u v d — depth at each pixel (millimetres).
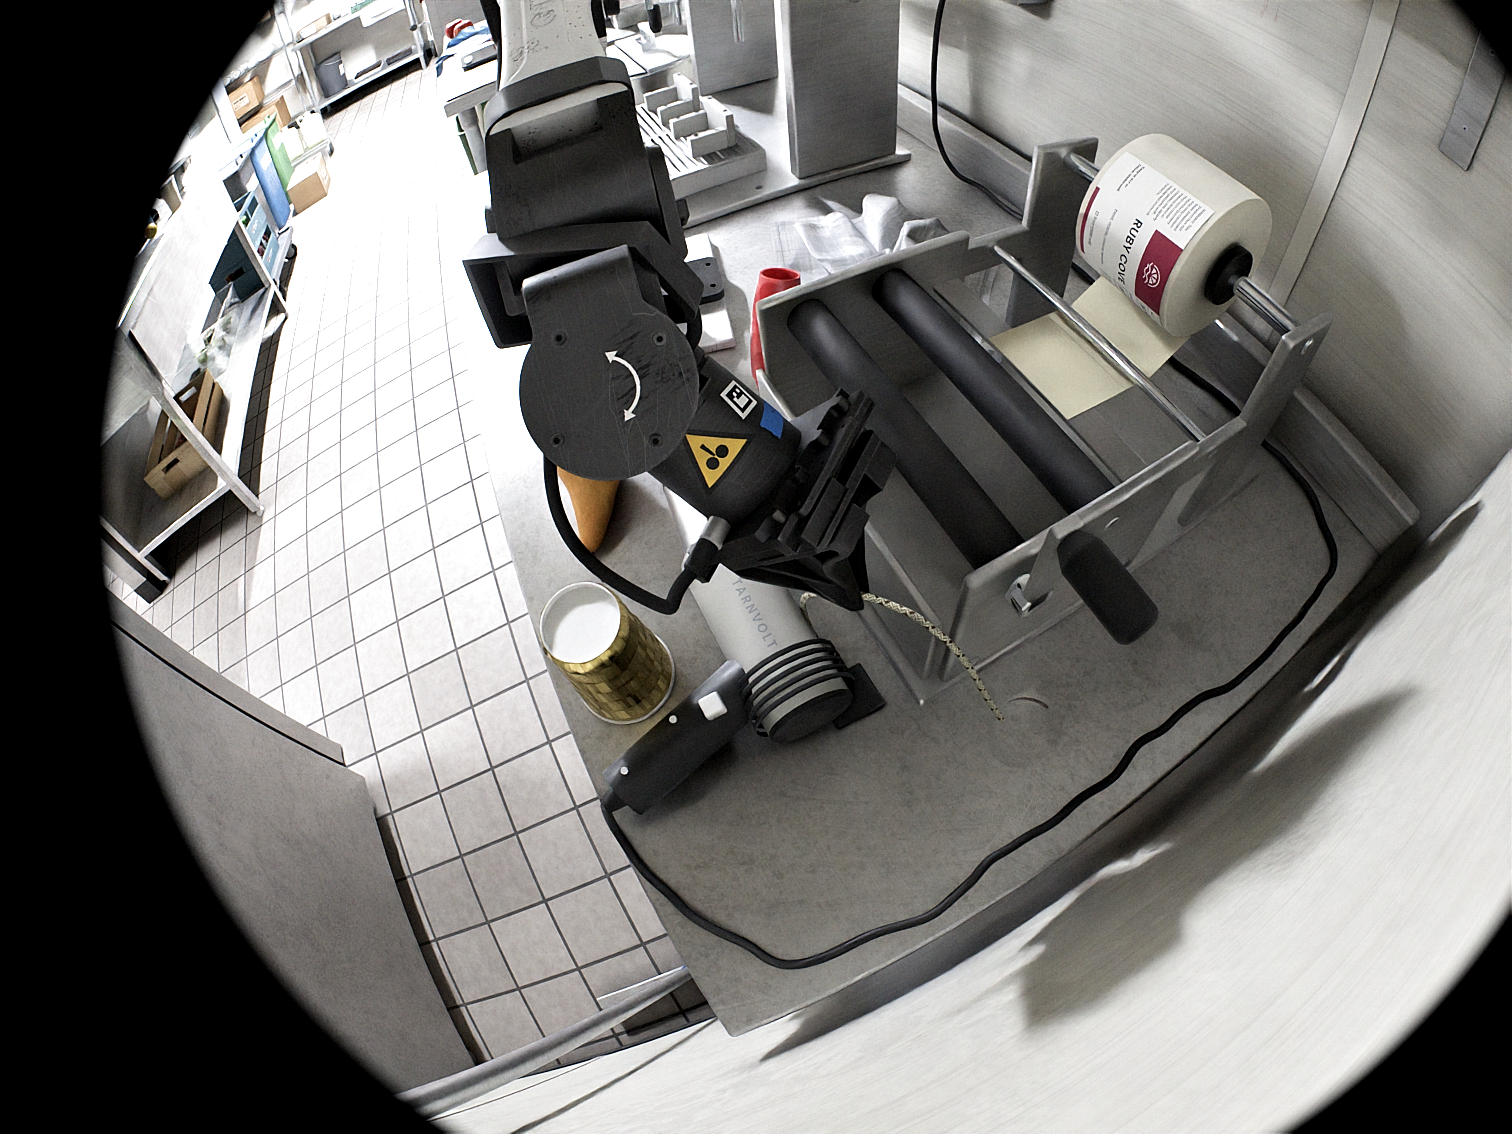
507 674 1372
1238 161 542
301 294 2289
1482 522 307
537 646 1415
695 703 412
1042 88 723
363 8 3347
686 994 1005
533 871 1124
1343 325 522
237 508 1611
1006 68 755
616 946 1051
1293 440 582
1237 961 118
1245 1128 52
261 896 577
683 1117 227
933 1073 168
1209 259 397
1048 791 427
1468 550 292
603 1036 931
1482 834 74
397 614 1439
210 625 1358
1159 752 439
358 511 1614
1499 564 206
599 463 202
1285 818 201
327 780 977
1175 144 405
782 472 289
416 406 1840
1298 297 558
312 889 724
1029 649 488
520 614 1459
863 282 491
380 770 1206
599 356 194
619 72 245
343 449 1747
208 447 1325
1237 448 450
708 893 386
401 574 1505
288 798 808
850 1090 188
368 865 950
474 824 1167
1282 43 420
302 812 830
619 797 387
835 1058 257
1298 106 446
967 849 406
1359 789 161
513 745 1279
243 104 3204
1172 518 537
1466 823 84
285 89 3642
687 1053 514
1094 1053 119
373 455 1731
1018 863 399
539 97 230
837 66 717
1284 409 578
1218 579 517
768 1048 371
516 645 1414
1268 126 488
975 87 826
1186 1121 65
